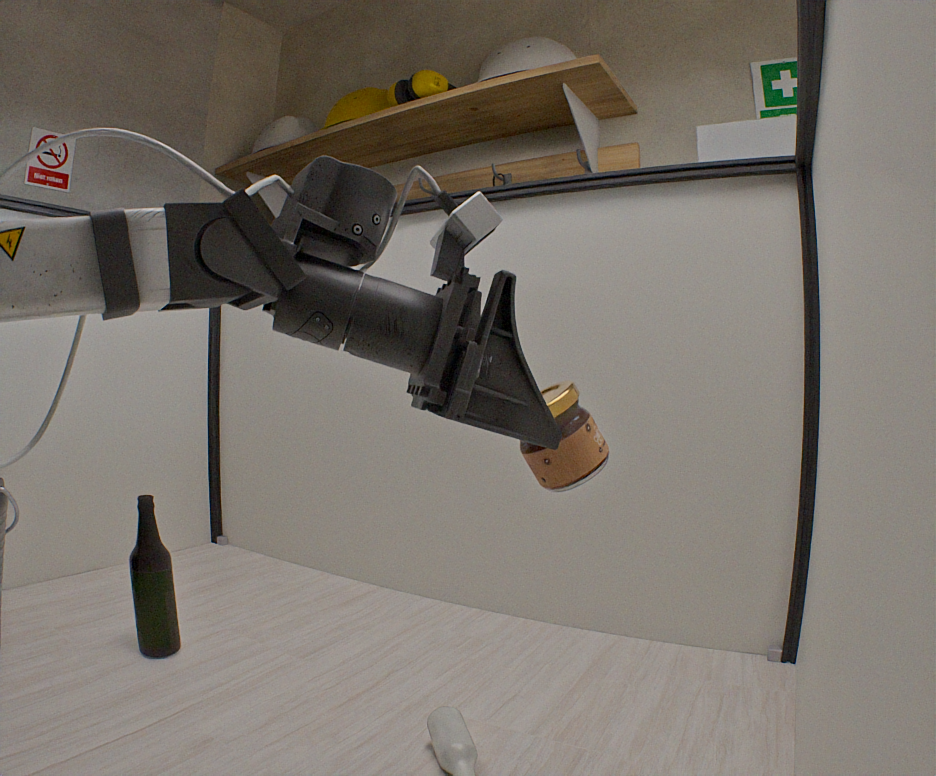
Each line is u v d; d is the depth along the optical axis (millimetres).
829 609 423
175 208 309
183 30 1630
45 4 1236
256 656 730
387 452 1028
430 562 984
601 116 1331
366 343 382
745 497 744
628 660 740
